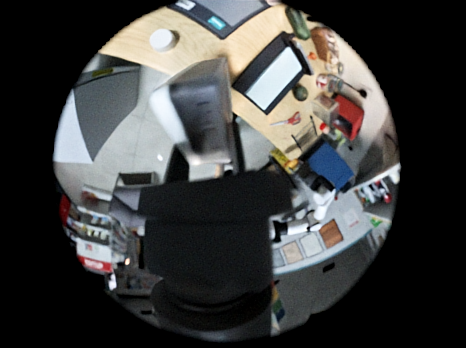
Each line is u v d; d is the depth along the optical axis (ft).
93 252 2.261
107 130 1.422
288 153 2.298
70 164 2.244
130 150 3.850
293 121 1.573
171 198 0.197
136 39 0.324
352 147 2.038
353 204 3.679
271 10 0.306
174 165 0.290
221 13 0.317
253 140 5.759
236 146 0.270
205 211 0.174
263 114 1.396
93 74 0.471
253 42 0.647
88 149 0.905
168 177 0.267
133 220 4.479
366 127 1.046
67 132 0.467
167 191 0.205
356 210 3.415
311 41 0.557
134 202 4.099
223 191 0.183
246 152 6.306
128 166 4.370
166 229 0.179
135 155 4.136
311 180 1.495
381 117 0.515
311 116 1.562
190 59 0.687
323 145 2.203
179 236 0.169
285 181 0.202
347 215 3.808
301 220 1.851
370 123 0.868
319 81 0.990
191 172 6.199
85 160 0.936
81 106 0.514
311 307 2.882
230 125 0.321
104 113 1.161
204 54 0.683
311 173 1.534
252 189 0.174
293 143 2.079
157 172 5.368
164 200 0.198
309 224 1.722
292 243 5.986
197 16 0.311
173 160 0.295
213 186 0.190
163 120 0.210
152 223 0.189
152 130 3.686
